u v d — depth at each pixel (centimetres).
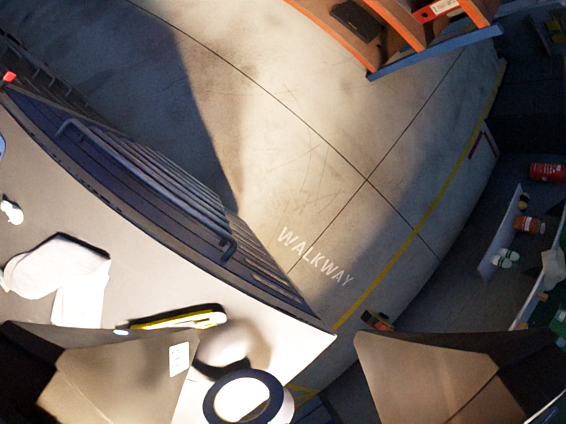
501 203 165.0
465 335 5.6
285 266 140.6
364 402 141.8
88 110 68.0
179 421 29.8
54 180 19.0
